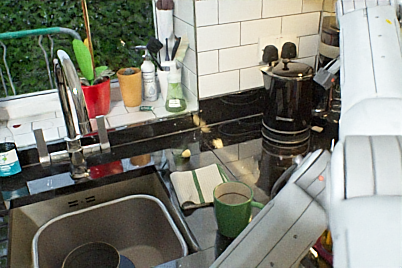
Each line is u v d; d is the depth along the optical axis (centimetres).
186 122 126.3
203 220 87.7
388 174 26.7
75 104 78.0
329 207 29.6
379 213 20.8
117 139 119.3
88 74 123.6
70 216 100.4
